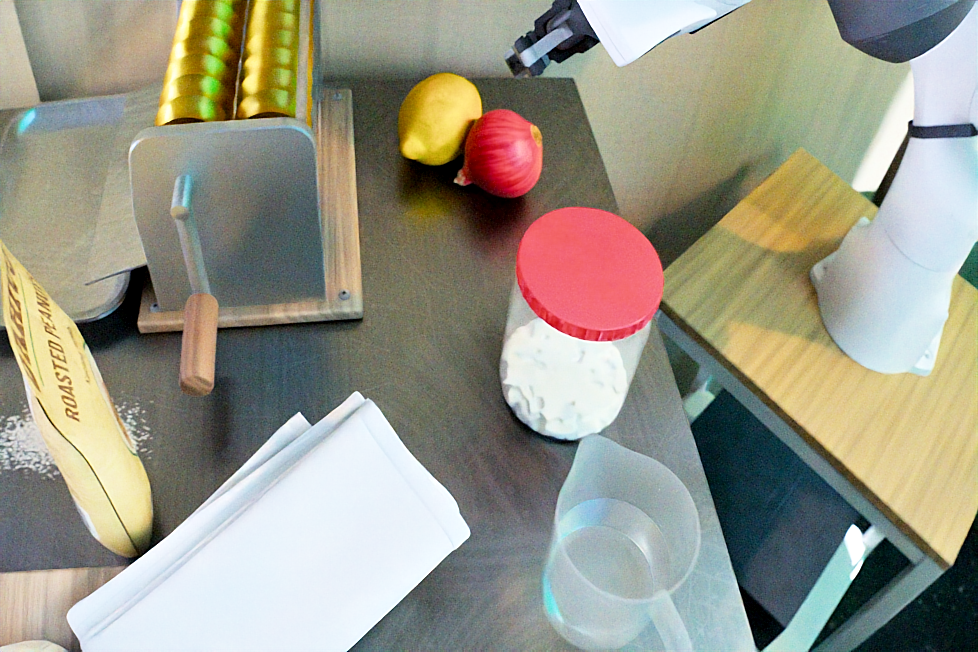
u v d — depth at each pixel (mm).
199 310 554
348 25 872
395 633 497
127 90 856
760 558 1161
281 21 607
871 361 859
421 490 459
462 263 693
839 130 1136
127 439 479
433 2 870
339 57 901
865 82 1074
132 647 413
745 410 1324
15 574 456
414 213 722
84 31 809
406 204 728
